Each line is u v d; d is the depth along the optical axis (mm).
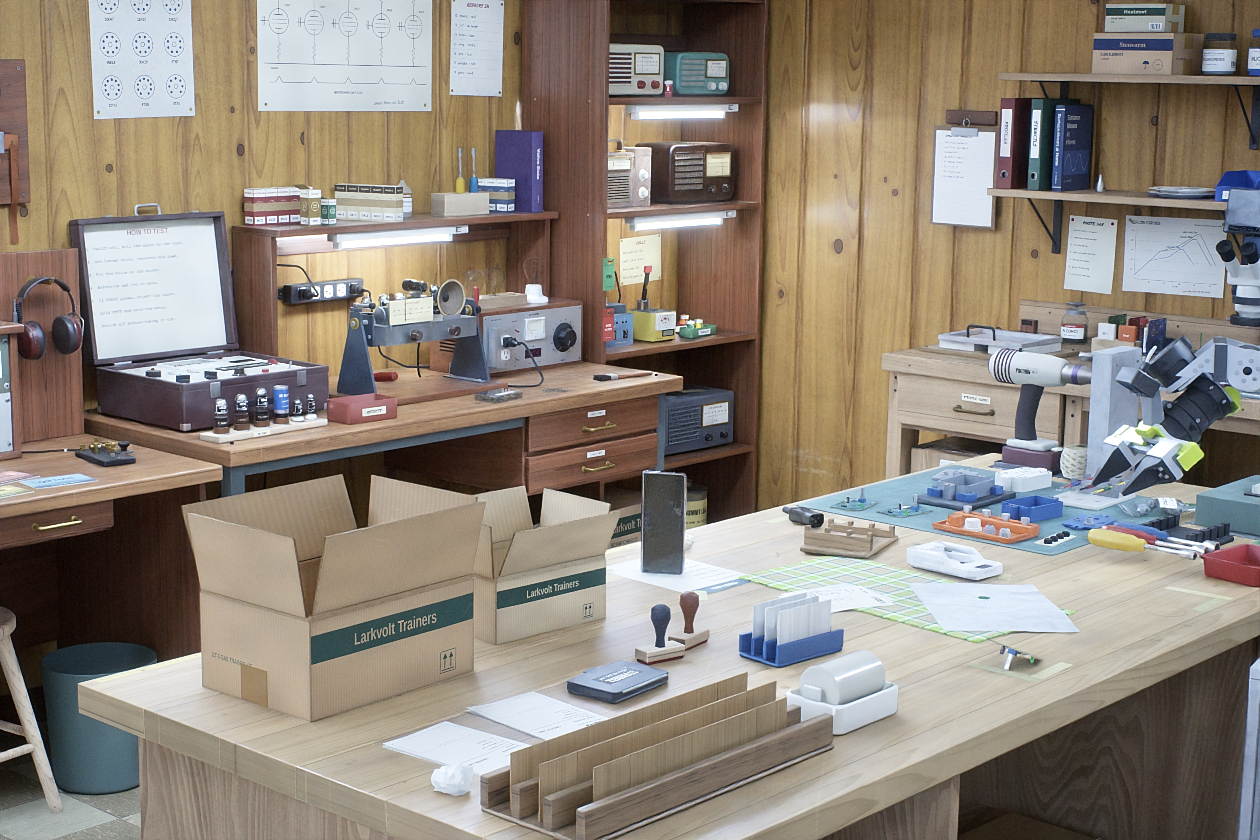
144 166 5071
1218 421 4761
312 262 5520
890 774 2180
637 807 2009
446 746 2239
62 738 4528
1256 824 2620
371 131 5613
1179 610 2851
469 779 2093
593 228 5871
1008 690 2475
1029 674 2542
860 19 6106
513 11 5962
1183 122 5448
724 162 6327
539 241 5963
